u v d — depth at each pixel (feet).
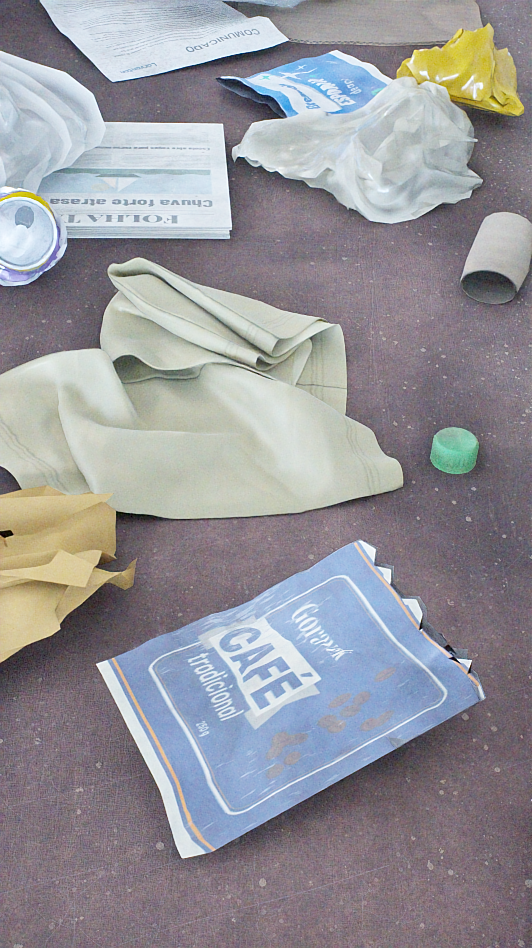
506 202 3.734
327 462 2.679
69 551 2.361
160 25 4.635
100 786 2.095
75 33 4.534
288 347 3.045
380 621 2.204
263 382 2.823
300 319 3.108
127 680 2.134
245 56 4.501
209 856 2.002
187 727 2.086
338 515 2.637
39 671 2.279
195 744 2.065
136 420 2.806
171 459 2.702
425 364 3.074
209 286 3.307
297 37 4.624
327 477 2.663
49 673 2.276
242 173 3.807
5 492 2.649
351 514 2.641
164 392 2.907
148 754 2.052
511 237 3.433
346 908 1.942
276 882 1.971
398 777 2.133
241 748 2.071
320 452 2.691
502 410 2.943
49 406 2.864
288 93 4.110
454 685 2.165
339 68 4.379
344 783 2.119
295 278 3.355
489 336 3.180
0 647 2.204
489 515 2.657
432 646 2.173
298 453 2.711
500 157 3.963
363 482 2.665
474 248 3.435
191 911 1.927
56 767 2.120
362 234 3.552
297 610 2.243
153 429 2.820
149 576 2.476
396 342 3.142
